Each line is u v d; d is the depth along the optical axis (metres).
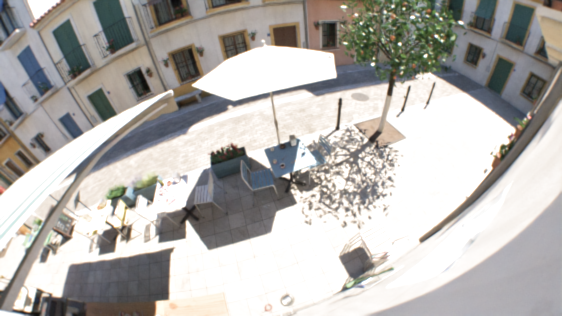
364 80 6.779
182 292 2.077
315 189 3.354
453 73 8.064
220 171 3.622
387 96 3.585
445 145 3.760
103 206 2.420
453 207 2.573
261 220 3.001
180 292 2.073
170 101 1.618
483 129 4.060
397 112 4.952
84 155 0.477
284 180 3.576
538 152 0.303
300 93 6.190
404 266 0.975
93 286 1.809
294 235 2.756
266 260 2.489
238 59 2.234
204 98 6.938
